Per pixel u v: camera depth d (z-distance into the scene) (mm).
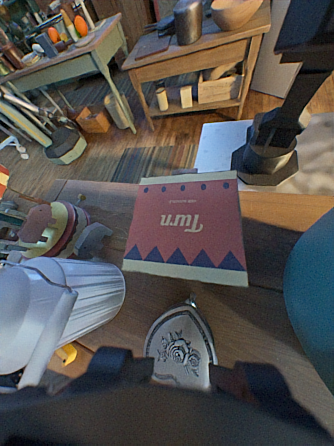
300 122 298
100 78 2869
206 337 170
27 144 2512
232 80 1138
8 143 2096
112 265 289
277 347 191
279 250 235
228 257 135
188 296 243
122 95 1609
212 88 1215
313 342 106
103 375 67
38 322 134
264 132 370
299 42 98
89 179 1645
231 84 1163
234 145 528
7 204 1674
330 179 392
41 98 3375
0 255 1296
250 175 451
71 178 1747
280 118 307
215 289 237
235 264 131
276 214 258
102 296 209
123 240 322
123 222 343
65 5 1094
